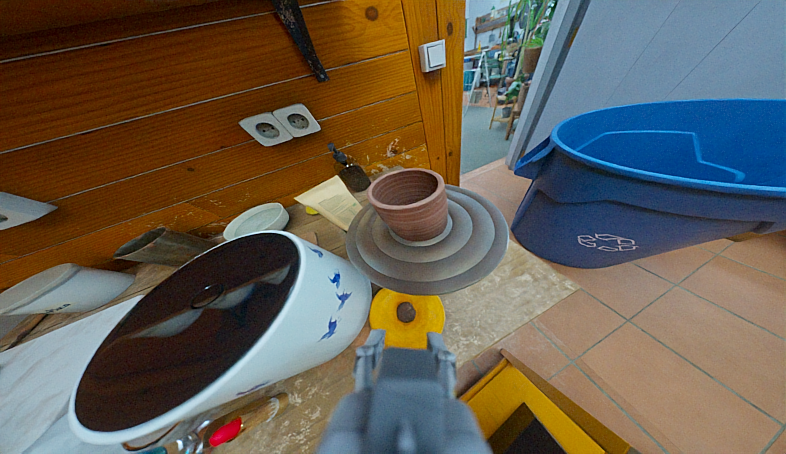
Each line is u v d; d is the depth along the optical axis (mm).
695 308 669
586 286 794
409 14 399
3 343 343
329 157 469
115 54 234
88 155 289
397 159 573
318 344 160
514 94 1454
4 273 356
